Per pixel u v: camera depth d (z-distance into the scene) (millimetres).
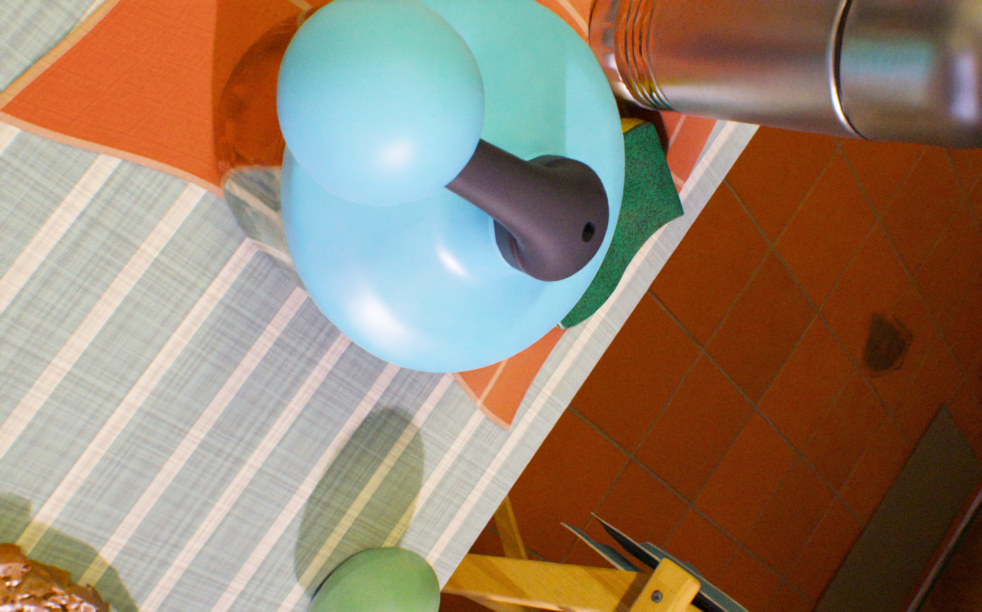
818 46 335
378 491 459
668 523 2113
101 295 347
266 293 388
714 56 379
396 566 431
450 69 147
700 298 1926
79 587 370
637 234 477
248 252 378
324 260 262
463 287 280
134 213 345
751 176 1902
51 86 314
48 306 337
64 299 339
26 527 357
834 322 2275
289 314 398
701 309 1940
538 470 1789
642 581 602
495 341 303
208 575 414
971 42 292
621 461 1937
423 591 430
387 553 439
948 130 315
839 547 2676
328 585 432
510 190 217
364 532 462
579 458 1852
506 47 268
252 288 384
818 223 2101
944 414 2802
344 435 436
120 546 384
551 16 284
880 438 2618
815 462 2436
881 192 2219
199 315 373
